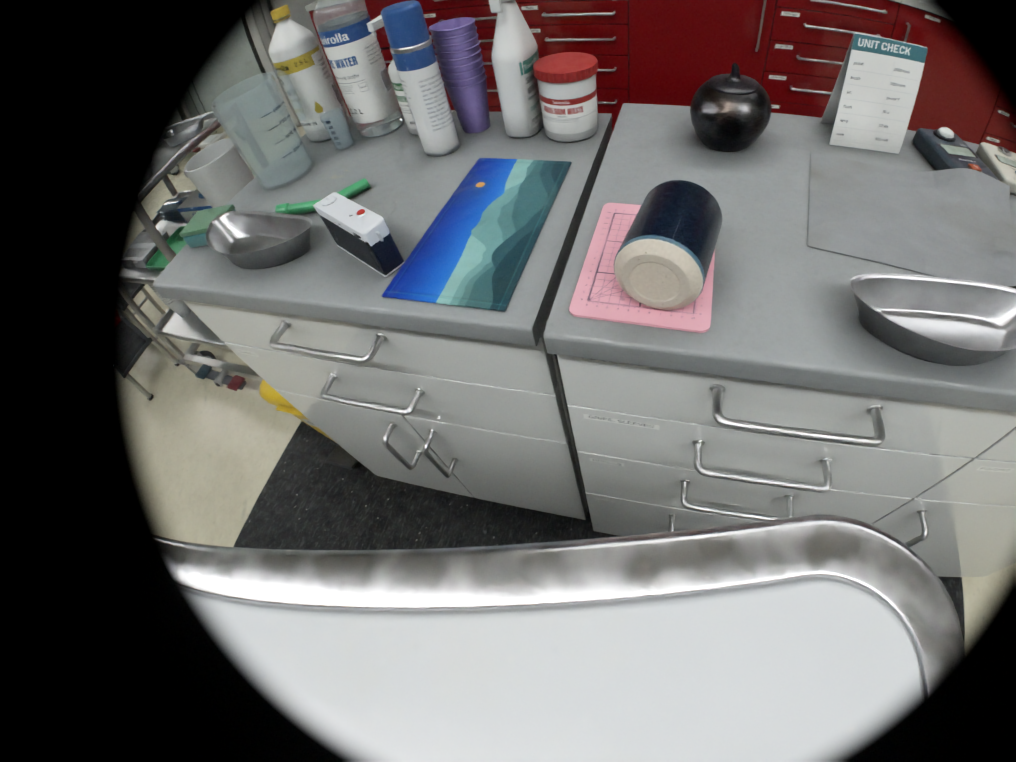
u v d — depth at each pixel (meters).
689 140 0.586
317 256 0.502
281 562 0.156
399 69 0.533
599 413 0.517
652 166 0.546
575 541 0.161
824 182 0.508
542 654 0.136
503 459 0.786
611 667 0.132
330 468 1.239
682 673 0.130
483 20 1.744
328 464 1.247
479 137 0.667
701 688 0.127
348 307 0.445
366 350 0.554
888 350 0.349
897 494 0.546
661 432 0.525
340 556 0.158
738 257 0.430
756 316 0.380
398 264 0.472
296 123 2.903
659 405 0.473
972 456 0.435
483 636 0.140
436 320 0.429
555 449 0.696
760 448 0.509
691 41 1.674
